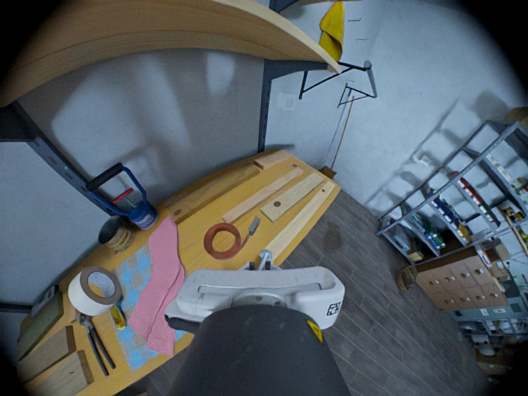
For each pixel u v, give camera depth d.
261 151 0.607
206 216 0.356
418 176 0.825
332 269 1.077
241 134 0.472
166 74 0.157
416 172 0.828
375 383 0.378
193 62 0.172
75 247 0.175
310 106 0.621
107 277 0.174
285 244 0.305
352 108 1.020
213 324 0.051
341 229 1.364
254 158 0.564
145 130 0.218
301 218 0.356
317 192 0.461
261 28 0.084
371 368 0.480
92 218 0.205
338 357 0.598
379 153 1.093
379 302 0.853
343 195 1.745
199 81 0.221
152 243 0.277
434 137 0.510
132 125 0.184
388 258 1.153
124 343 0.124
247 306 0.060
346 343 0.664
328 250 1.196
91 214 0.199
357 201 1.708
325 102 0.685
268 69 0.286
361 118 1.020
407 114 0.614
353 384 0.424
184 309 0.088
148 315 0.175
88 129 0.108
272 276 0.141
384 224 1.318
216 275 0.142
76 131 0.088
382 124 0.880
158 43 0.078
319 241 1.252
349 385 0.425
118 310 0.154
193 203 0.353
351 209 1.584
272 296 0.095
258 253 0.307
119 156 0.202
